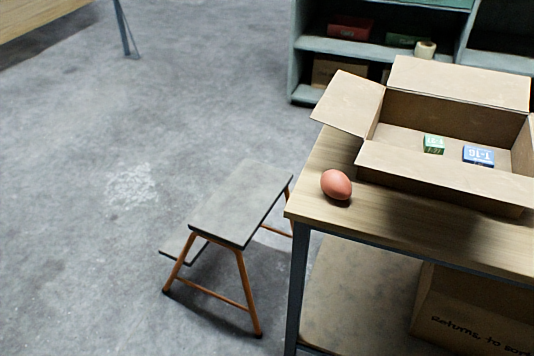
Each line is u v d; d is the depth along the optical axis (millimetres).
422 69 1088
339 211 877
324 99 970
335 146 1054
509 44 2342
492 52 2258
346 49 2374
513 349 1107
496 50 2279
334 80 1041
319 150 1041
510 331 1072
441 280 1129
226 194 1377
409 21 2626
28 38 3519
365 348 1230
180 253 1471
